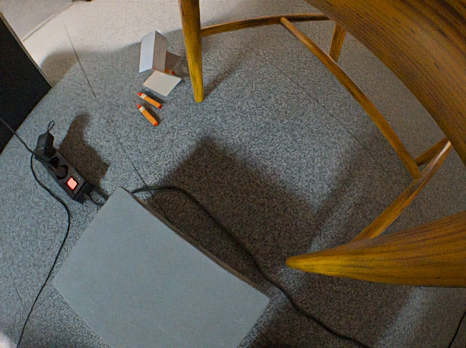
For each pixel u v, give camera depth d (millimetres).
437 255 83
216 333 258
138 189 449
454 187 510
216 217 445
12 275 346
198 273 286
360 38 68
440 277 83
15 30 617
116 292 266
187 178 471
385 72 662
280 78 594
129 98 544
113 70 585
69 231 409
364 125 555
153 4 754
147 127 512
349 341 361
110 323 248
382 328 370
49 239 396
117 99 542
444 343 338
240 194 465
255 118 536
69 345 313
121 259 284
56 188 441
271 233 440
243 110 543
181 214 443
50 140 423
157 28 672
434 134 577
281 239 437
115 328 246
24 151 471
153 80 564
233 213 450
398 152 294
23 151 471
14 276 346
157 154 487
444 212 477
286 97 568
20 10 562
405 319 375
